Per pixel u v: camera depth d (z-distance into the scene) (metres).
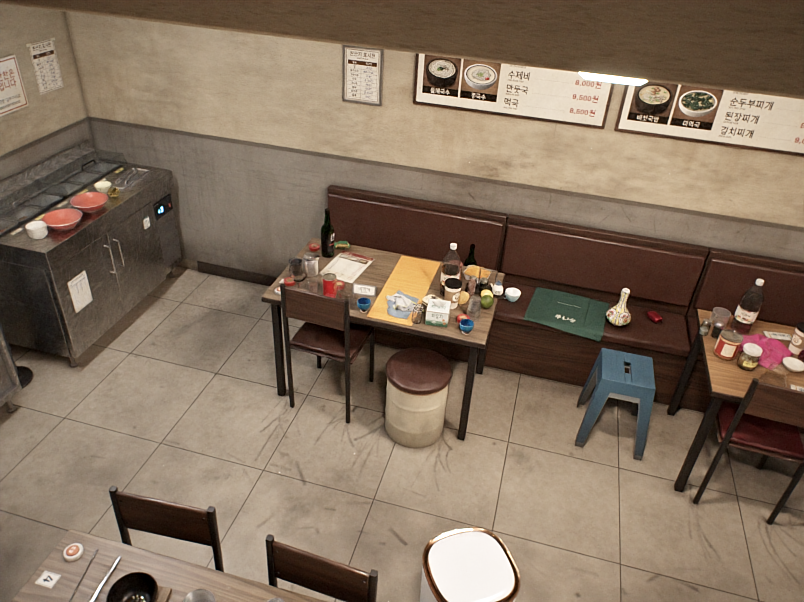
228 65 3.919
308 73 3.809
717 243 3.686
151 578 1.932
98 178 4.198
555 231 3.833
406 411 3.350
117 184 4.100
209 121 4.161
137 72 4.113
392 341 4.201
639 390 3.310
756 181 3.453
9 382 3.482
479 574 2.396
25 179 3.933
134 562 2.069
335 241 4.279
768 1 0.410
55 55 4.018
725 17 0.421
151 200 4.188
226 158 4.272
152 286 4.393
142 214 4.130
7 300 3.660
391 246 4.181
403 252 4.180
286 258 4.579
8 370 3.451
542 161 3.710
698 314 3.438
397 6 0.473
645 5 0.430
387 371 3.349
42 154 4.066
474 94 3.590
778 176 3.410
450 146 3.812
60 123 4.167
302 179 4.200
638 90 3.351
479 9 0.459
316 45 3.707
